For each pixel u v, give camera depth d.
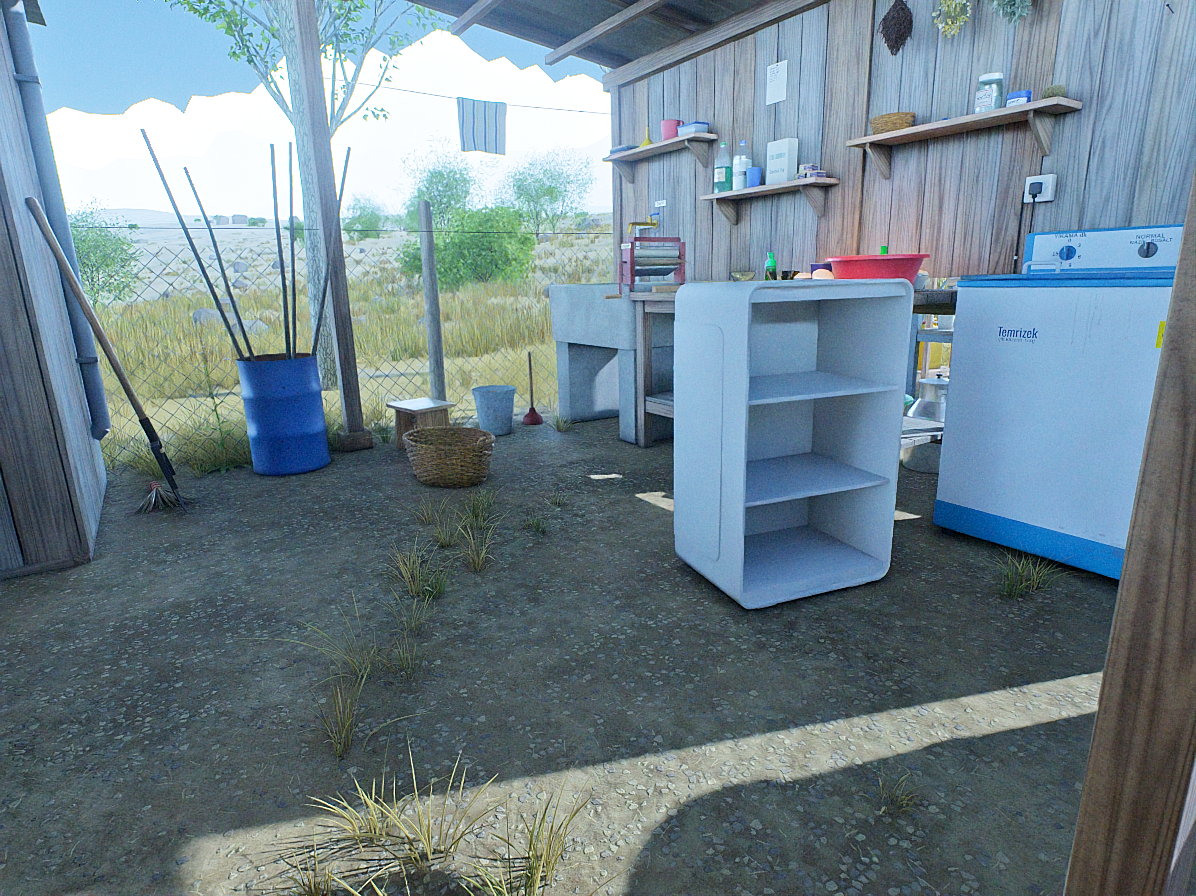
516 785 1.243
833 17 2.942
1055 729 1.355
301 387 3.267
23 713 1.494
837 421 2.129
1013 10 2.265
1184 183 2.055
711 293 1.780
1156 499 0.679
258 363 3.163
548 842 1.048
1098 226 2.255
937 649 1.650
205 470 3.424
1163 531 0.678
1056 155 2.323
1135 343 1.795
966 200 2.597
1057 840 1.094
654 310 3.398
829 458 2.181
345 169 3.223
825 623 1.785
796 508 2.295
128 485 3.206
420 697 1.514
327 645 1.610
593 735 1.373
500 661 1.648
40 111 2.693
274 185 2.929
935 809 1.163
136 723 1.449
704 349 1.830
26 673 1.650
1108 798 0.760
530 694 1.514
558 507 2.741
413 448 3.042
